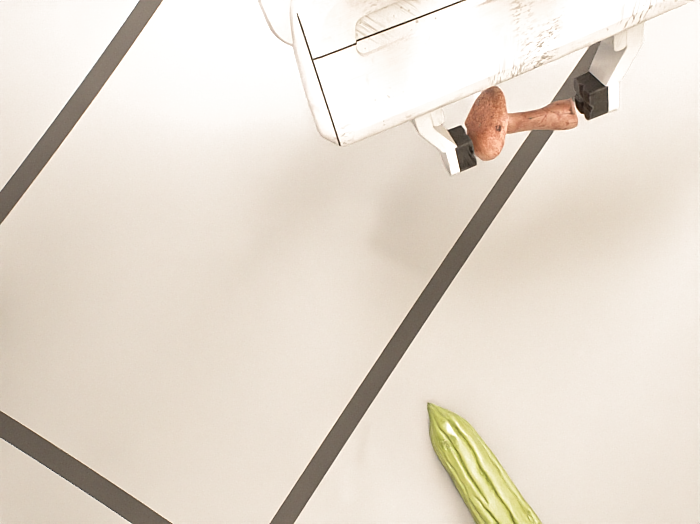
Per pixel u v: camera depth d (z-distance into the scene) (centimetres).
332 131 30.4
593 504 46.0
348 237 48.2
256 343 47.3
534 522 43.0
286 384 47.0
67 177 48.8
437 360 47.1
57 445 46.6
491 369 47.1
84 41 49.9
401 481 46.2
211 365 47.2
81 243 48.2
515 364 47.1
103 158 48.9
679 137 49.0
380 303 47.6
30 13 50.2
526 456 46.4
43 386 47.0
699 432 46.6
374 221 48.3
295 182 48.7
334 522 45.9
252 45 49.9
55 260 48.1
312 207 48.5
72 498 46.2
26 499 46.2
